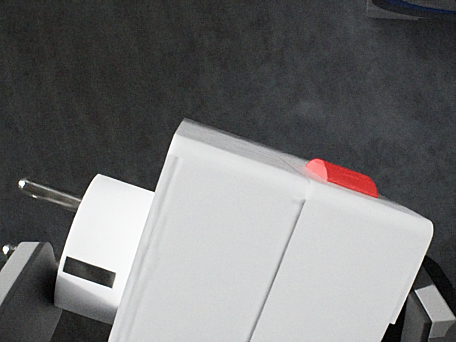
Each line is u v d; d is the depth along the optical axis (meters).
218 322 0.092
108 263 0.109
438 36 0.197
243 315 0.092
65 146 0.249
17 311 0.096
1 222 0.268
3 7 0.245
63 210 0.255
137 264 0.089
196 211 0.088
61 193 0.122
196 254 0.090
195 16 0.221
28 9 0.242
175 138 0.088
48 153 0.252
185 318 0.091
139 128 0.237
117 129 0.240
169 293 0.090
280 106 0.219
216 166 0.087
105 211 0.113
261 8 0.213
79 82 0.241
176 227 0.089
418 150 0.207
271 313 0.092
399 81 0.204
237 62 0.220
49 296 0.116
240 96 0.222
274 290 0.092
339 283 0.092
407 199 0.211
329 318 0.093
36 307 0.107
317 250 0.091
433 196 0.208
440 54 0.198
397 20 0.200
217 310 0.092
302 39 0.211
